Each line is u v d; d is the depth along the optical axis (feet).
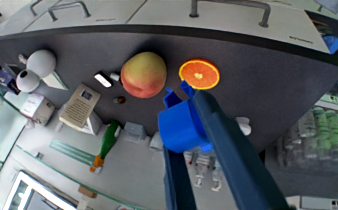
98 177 1.979
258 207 0.164
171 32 0.832
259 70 0.823
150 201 1.768
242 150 0.239
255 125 1.278
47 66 1.150
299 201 0.886
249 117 1.212
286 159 1.562
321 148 1.153
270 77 0.834
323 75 0.677
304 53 0.663
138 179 1.931
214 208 1.644
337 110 1.261
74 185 1.930
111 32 0.911
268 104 1.020
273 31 0.788
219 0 0.792
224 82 0.991
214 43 0.784
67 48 1.145
